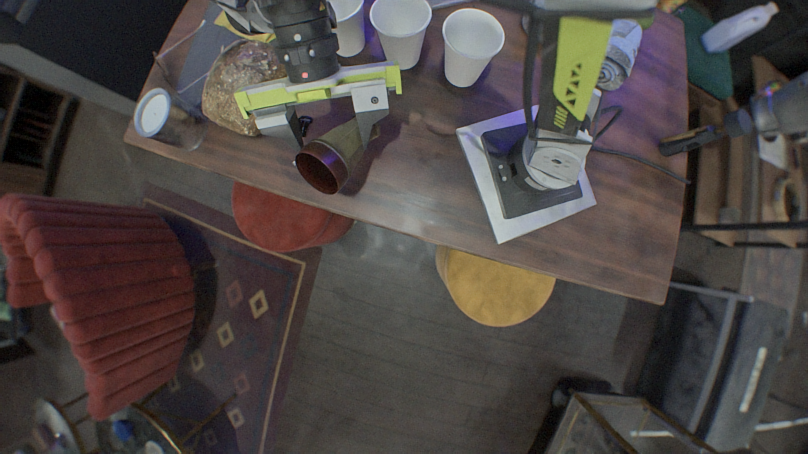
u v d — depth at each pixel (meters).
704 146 1.081
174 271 0.848
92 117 1.245
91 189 1.201
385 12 0.379
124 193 1.197
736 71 1.108
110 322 0.550
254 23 0.225
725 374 0.677
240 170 0.436
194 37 0.462
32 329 1.108
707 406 0.691
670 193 0.429
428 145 0.438
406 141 0.438
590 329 1.125
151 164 1.209
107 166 1.213
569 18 0.115
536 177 0.337
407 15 0.394
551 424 1.083
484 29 0.372
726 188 1.061
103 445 0.661
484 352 1.123
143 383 0.706
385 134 0.440
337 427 1.091
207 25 0.465
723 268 1.139
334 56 0.255
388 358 1.123
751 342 0.662
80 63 0.534
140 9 0.658
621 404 0.865
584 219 0.426
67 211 0.558
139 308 0.662
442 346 1.127
